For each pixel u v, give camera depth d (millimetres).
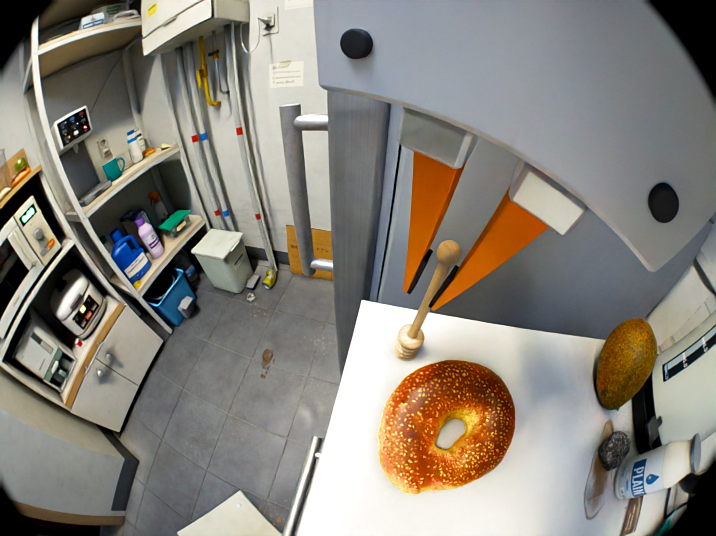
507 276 226
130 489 435
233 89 639
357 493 108
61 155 313
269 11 432
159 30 302
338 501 104
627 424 90
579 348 168
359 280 291
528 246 191
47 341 322
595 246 158
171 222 1043
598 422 108
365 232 235
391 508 100
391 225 224
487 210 181
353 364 173
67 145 288
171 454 647
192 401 848
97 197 514
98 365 561
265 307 1243
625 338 105
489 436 108
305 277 1399
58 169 283
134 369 781
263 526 508
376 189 198
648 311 169
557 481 86
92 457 314
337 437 135
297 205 263
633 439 74
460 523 85
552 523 60
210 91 706
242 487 623
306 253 321
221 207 1113
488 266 69
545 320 259
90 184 517
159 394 833
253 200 1039
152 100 714
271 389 940
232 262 1146
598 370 131
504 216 52
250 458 717
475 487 103
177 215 1089
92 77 324
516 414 136
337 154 180
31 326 248
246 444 757
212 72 634
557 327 263
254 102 746
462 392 128
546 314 250
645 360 78
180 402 831
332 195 213
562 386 144
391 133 165
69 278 496
